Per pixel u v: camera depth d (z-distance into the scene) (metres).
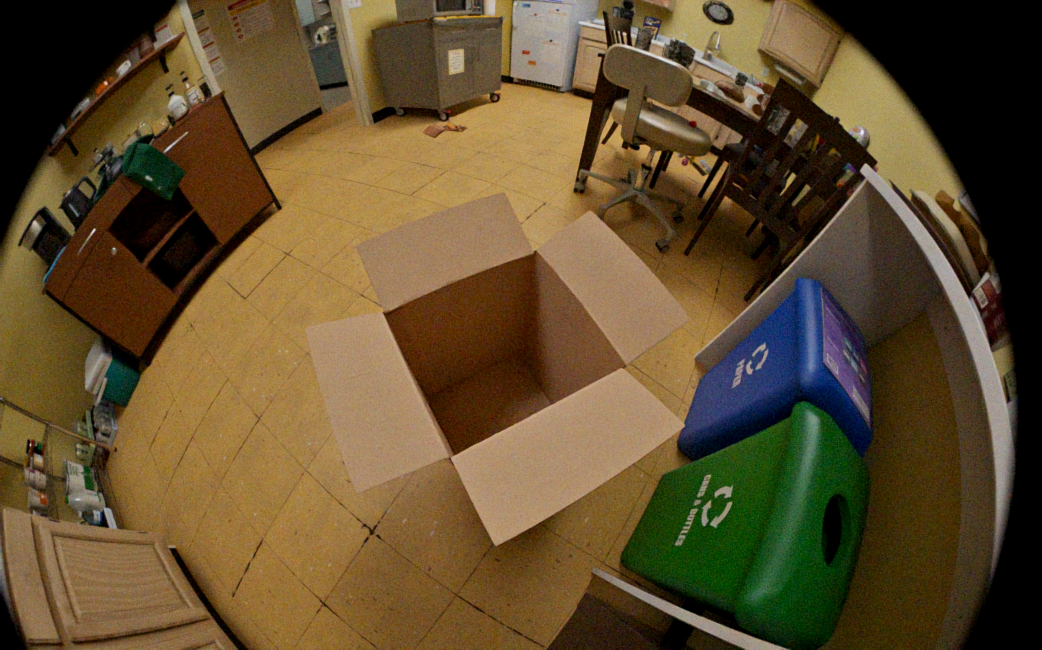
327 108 2.010
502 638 0.741
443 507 0.853
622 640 0.436
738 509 0.421
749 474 0.440
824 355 0.345
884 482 0.273
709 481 0.576
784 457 0.346
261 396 0.946
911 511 0.172
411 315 0.570
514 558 0.813
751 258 1.232
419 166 1.367
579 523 0.842
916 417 0.211
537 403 0.940
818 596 0.231
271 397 0.945
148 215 0.709
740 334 0.773
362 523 0.833
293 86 1.401
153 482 0.822
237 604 0.717
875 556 0.227
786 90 0.246
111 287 0.565
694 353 1.016
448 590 0.783
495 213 0.537
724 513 0.457
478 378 0.965
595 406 0.456
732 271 1.177
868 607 0.184
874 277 0.284
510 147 1.444
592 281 0.512
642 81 0.500
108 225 0.383
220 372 0.978
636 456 0.391
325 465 0.880
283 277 1.118
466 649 0.729
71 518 0.419
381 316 0.510
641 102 0.572
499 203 0.534
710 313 1.080
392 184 1.310
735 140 1.410
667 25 0.880
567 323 0.608
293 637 0.705
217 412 0.926
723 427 0.658
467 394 0.946
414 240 0.512
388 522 0.836
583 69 1.594
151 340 0.953
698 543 0.484
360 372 0.447
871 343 0.391
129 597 0.330
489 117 1.632
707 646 0.546
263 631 0.698
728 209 1.381
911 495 0.184
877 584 0.190
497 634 0.745
